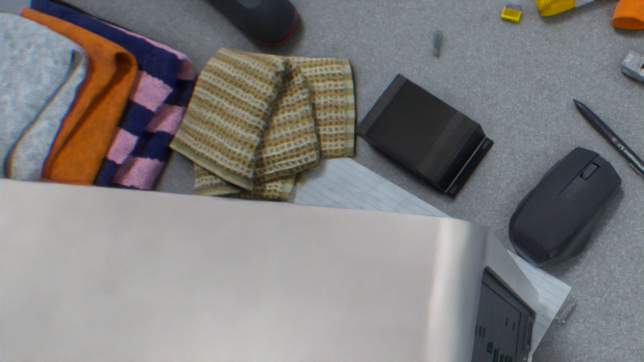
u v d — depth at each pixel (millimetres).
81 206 329
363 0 700
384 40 687
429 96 634
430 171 614
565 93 659
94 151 641
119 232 324
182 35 705
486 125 657
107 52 648
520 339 523
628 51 666
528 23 681
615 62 664
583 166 608
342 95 666
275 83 633
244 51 695
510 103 661
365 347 302
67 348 312
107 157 644
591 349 599
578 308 608
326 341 304
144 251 321
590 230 612
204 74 650
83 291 318
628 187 632
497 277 374
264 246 317
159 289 316
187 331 310
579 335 602
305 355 303
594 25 675
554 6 671
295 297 310
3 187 334
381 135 627
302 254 315
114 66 651
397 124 629
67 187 331
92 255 322
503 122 657
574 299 610
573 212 591
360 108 671
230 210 323
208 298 313
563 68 666
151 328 311
